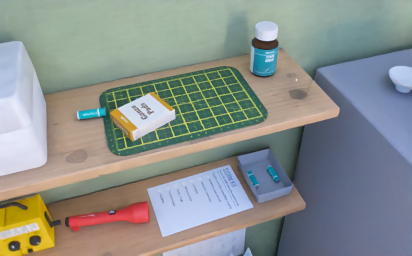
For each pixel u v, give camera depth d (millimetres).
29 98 529
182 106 653
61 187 858
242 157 937
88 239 803
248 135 615
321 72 821
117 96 677
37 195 761
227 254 1302
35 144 527
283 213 855
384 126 684
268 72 709
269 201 871
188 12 684
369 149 718
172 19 682
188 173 939
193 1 673
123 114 607
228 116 631
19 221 715
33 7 590
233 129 609
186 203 869
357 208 802
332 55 869
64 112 650
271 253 1427
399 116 705
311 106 653
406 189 642
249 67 746
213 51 756
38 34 620
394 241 704
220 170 942
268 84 703
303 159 997
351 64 840
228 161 967
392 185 676
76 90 698
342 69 825
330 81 796
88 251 782
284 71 734
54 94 690
